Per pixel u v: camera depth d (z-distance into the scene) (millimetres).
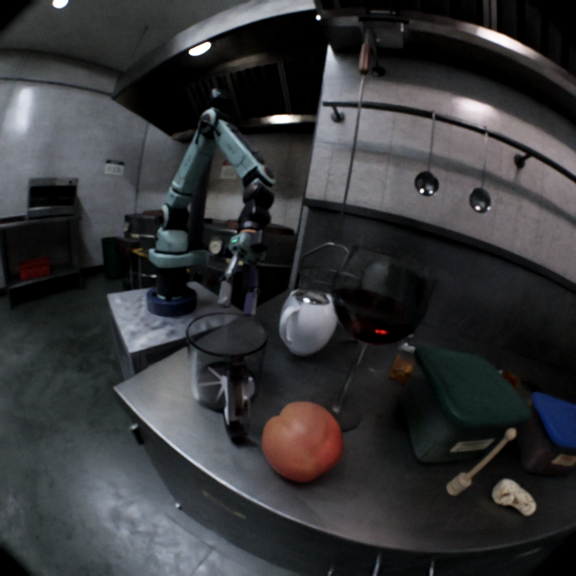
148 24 832
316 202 646
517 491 81
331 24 377
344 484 166
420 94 473
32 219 1228
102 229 2384
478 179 478
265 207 372
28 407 534
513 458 145
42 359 861
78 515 269
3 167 812
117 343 675
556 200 331
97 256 2423
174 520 440
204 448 187
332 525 121
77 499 327
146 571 203
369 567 128
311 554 165
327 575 177
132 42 1027
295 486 162
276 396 285
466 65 328
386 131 570
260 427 230
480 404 159
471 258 520
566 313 352
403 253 616
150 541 324
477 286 526
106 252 2215
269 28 746
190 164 463
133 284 1647
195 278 1135
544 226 385
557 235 359
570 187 276
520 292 453
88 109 1464
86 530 234
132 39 977
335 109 565
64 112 1202
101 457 556
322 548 144
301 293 366
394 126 553
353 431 238
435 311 605
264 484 161
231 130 397
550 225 370
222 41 869
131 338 458
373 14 288
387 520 120
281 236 1164
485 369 226
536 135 301
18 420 432
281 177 1768
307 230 733
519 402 150
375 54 410
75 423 635
